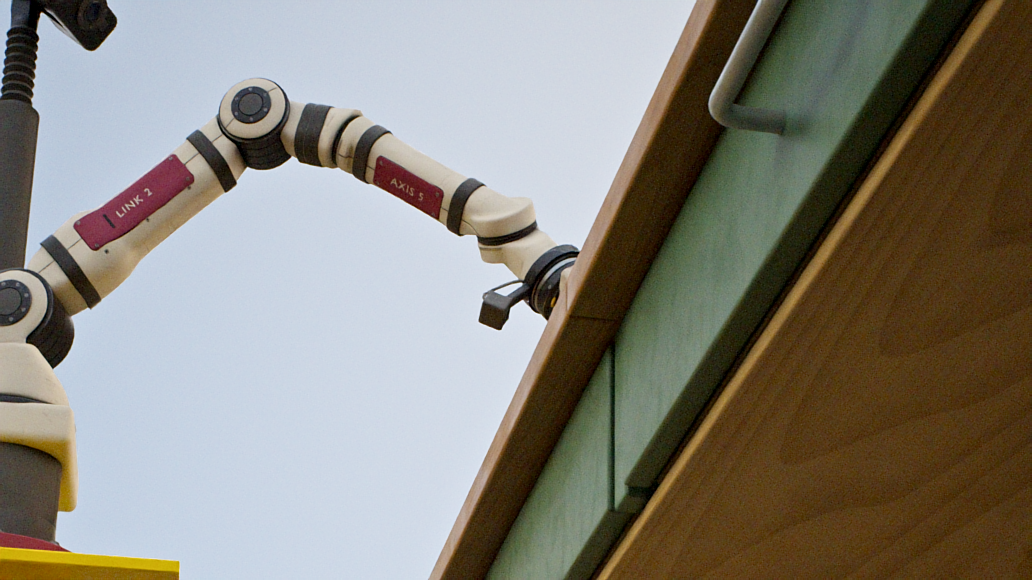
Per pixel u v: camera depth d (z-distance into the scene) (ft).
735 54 3.266
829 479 4.161
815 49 3.302
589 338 4.614
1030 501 4.239
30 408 6.626
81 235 6.880
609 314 4.510
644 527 4.414
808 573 4.634
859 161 3.190
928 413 3.874
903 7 2.923
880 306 3.502
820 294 3.468
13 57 7.554
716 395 3.958
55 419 6.627
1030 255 3.337
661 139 3.881
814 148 3.264
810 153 3.282
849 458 4.066
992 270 3.383
